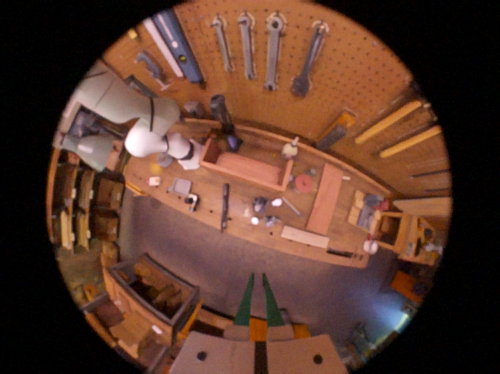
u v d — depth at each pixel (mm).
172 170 623
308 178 492
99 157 177
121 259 1602
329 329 1166
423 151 136
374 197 419
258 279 1379
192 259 1467
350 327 1103
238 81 292
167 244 1513
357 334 1035
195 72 243
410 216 478
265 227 561
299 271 1342
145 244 1552
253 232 565
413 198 346
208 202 591
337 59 120
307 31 89
